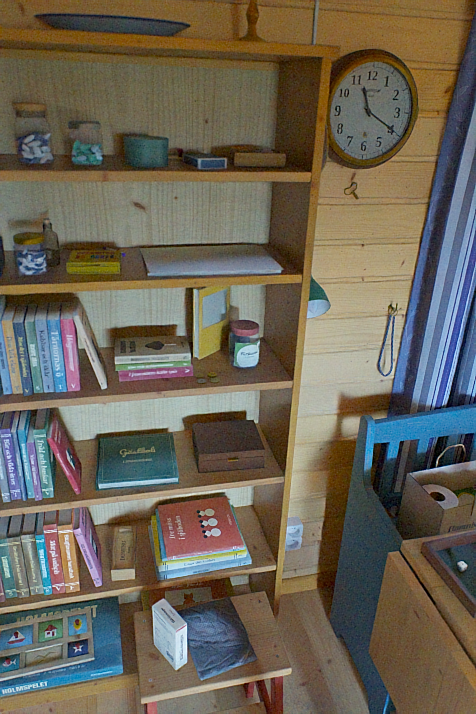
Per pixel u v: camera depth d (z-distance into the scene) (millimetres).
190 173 1122
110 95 1270
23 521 1483
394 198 1546
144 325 1527
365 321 1693
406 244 1613
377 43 1360
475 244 1500
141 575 1604
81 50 1185
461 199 1474
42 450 1344
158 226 1421
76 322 1232
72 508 1499
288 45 1048
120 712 1693
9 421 1341
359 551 1711
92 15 1000
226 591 1839
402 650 1313
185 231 1443
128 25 1030
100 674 1691
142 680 1315
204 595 1821
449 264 1541
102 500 1414
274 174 1161
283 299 1420
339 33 1331
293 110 1255
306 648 1909
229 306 1515
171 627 1294
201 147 1363
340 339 1700
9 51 1197
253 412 1733
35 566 1490
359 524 1698
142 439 1611
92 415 1609
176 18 1242
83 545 1488
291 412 1427
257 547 1718
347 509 1779
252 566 1649
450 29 1385
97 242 1404
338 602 1910
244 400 1706
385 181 1516
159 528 1684
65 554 1481
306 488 1927
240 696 1751
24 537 1441
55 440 1360
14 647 1725
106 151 1319
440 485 1666
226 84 1316
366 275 1626
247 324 1414
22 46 1122
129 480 1444
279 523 1598
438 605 1206
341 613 1890
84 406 1591
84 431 1625
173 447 1582
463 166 1448
